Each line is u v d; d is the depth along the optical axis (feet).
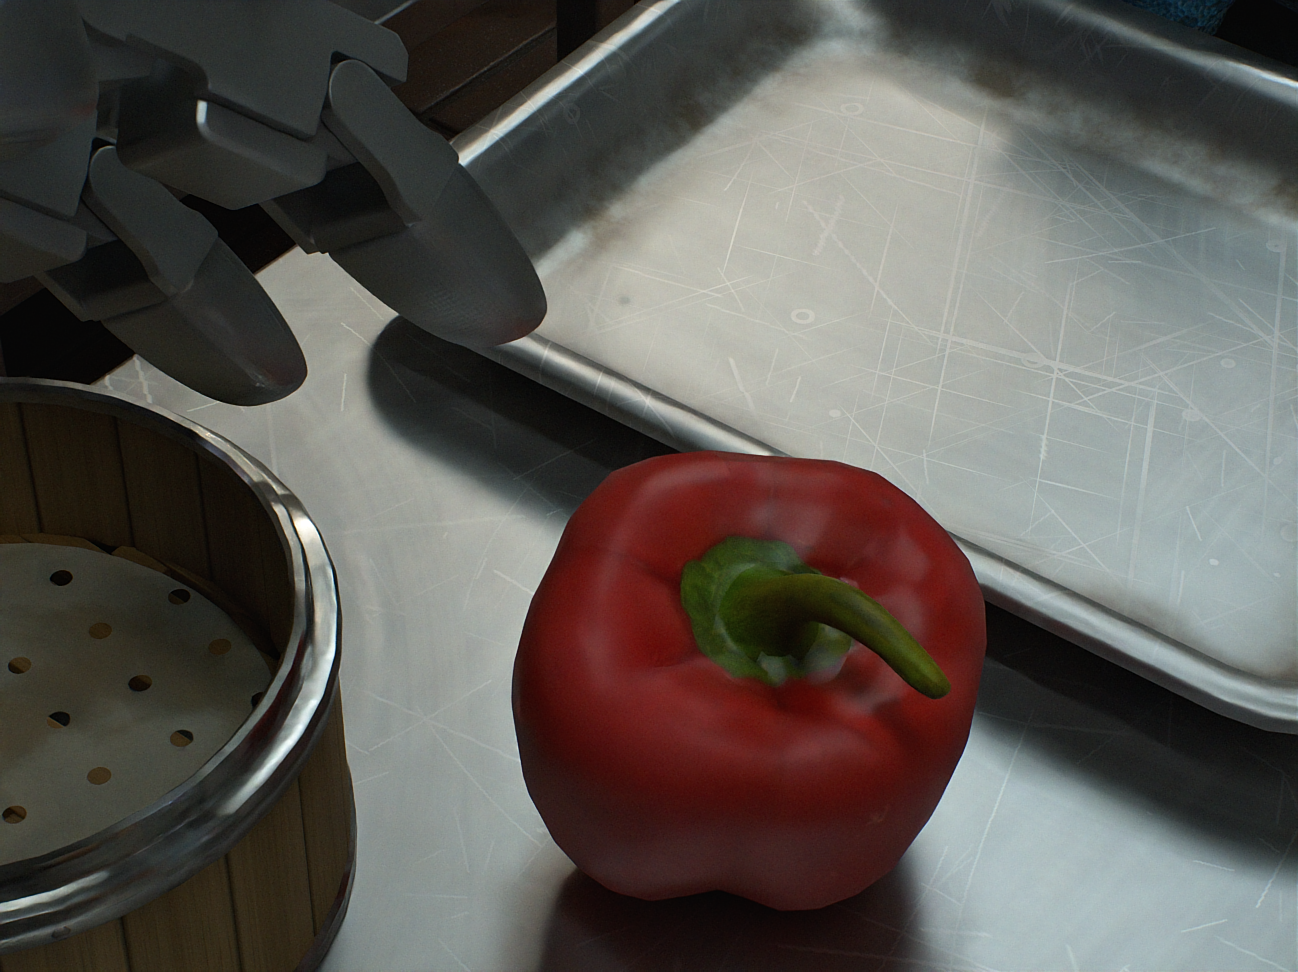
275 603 1.813
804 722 1.645
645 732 1.633
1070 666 1.955
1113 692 1.939
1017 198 2.314
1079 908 1.809
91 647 1.840
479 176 2.228
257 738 1.633
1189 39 2.348
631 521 1.706
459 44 7.243
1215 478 2.084
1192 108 2.342
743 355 2.176
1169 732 1.914
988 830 1.853
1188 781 1.884
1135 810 1.866
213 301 1.644
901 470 2.087
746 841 1.662
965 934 1.794
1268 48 2.467
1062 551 2.030
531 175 2.264
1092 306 2.219
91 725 1.792
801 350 2.180
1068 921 1.802
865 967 1.775
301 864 1.710
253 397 1.692
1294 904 1.812
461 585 2.006
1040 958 1.781
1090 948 1.787
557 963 1.776
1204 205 2.309
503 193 2.244
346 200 1.532
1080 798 1.873
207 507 1.839
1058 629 1.886
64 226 1.581
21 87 1.326
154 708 1.802
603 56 2.327
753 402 2.138
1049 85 2.397
